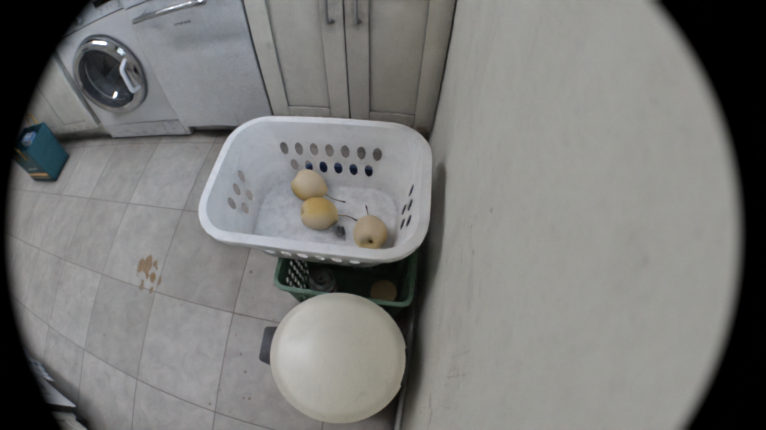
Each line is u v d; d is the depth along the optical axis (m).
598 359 0.107
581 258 0.138
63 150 1.216
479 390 0.254
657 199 0.084
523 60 0.230
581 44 0.133
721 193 0.051
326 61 0.858
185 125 1.160
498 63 0.307
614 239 0.112
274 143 0.735
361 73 0.889
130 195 1.148
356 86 0.938
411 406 0.655
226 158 0.648
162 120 1.185
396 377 0.547
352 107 1.021
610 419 0.085
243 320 0.946
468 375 0.297
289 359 0.548
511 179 0.259
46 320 0.871
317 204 0.722
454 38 0.670
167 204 1.126
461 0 0.569
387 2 0.668
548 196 0.185
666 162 0.078
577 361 0.123
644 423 0.066
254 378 0.870
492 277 0.282
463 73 0.532
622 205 0.107
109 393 0.789
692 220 0.065
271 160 0.772
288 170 0.805
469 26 0.479
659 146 0.082
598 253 0.123
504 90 0.287
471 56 0.461
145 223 1.089
